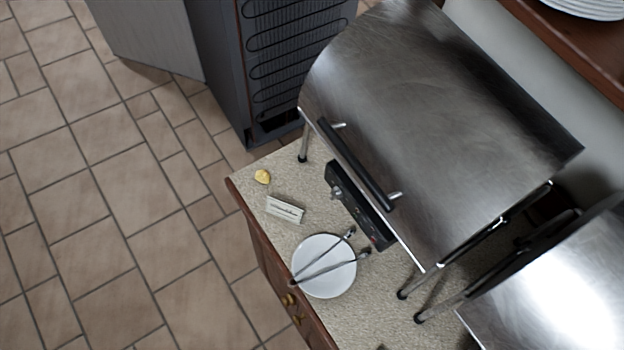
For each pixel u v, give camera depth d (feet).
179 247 5.835
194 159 6.483
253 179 3.153
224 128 6.785
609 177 2.632
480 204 1.824
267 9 4.325
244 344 5.333
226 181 3.129
